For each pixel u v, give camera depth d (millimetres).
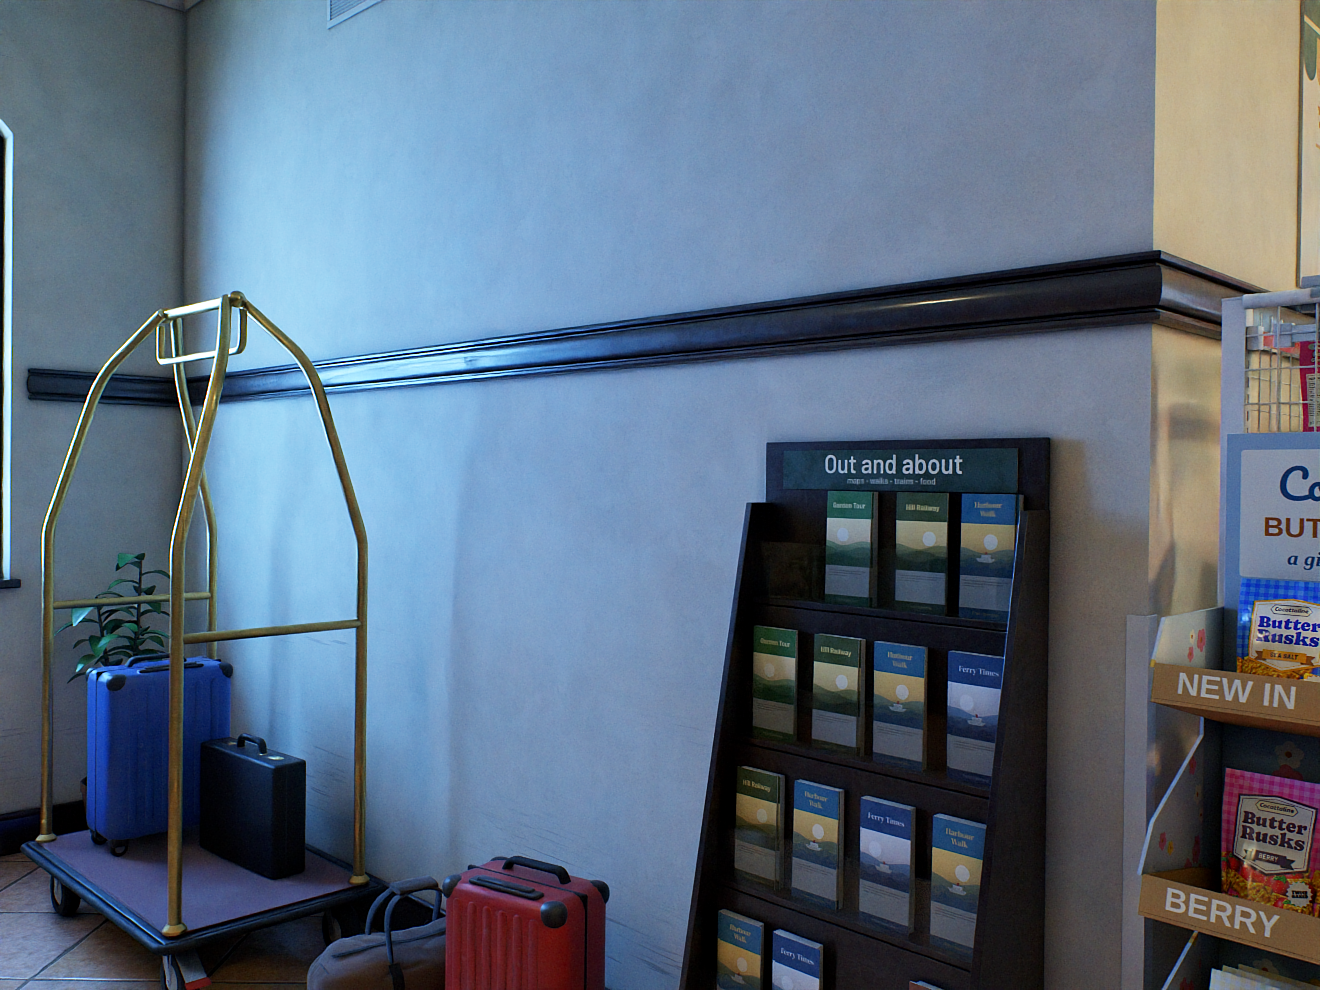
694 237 2467
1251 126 2077
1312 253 2317
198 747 3447
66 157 4069
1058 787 1880
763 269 2329
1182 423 1867
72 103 4080
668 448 2521
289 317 3764
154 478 4300
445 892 2480
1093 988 1837
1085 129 1851
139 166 4246
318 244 3629
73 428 4097
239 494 4022
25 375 3984
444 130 3135
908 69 2087
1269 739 1606
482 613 3006
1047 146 1897
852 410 2173
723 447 2405
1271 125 2154
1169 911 1405
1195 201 1893
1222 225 1982
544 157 2829
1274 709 1348
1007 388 1947
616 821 2636
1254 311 2029
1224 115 1981
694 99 2468
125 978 2995
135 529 4253
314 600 3641
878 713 2014
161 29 4296
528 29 2875
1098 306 1813
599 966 2440
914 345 2077
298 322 3721
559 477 2785
